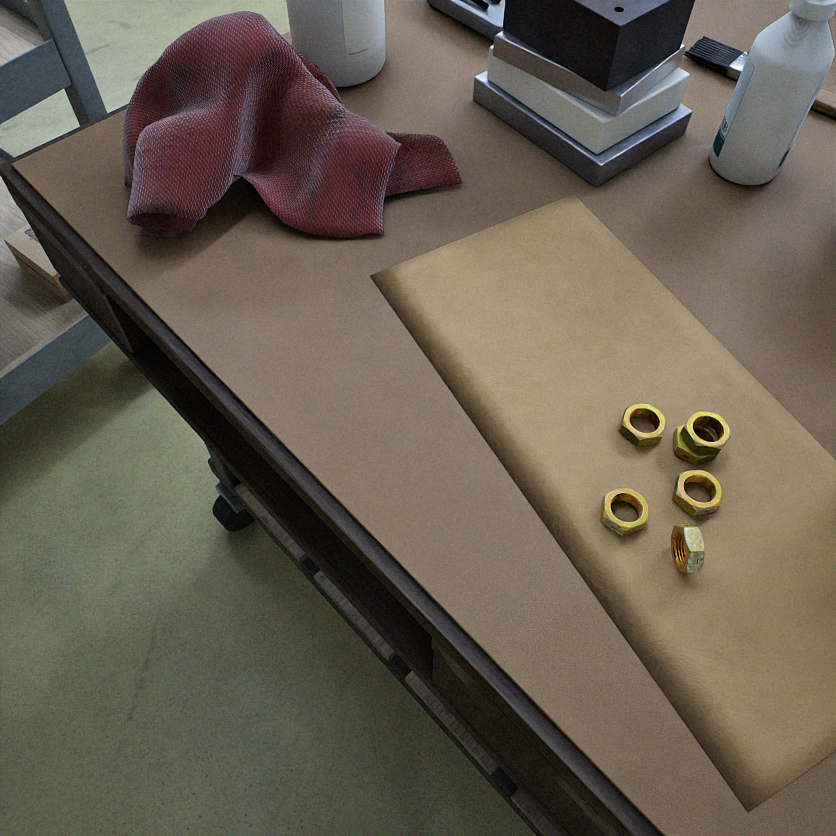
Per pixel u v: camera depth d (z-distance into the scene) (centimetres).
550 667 39.7
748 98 55.1
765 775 36.9
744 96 55.4
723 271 55.2
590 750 37.5
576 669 39.7
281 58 55.8
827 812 36.0
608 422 48.0
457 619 41.1
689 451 45.7
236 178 57.2
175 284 54.5
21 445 122.7
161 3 195.3
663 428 46.6
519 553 43.2
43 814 93.6
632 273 55.0
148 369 66.0
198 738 98.5
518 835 92.5
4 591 109.3
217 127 54.0
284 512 58.5
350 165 56.1
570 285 54.4
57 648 104.8
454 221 58.1
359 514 44.5
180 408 63.8
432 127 64.3
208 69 55.1
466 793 95.0
